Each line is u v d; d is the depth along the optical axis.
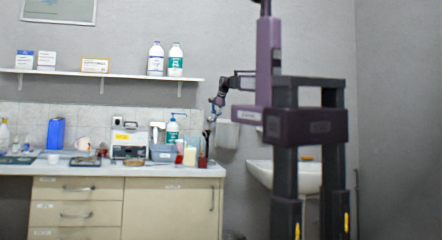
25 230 2.721
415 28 2.710
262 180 2.749
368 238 2.995
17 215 2.729
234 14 3.233
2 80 2.862
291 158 1.789
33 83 2.893
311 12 3.347
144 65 3.046
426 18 2.620
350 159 3.186
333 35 3.345
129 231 2.297
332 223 1.936
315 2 3.369
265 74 1.963
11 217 2.721
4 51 2.898
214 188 2.416
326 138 1.932
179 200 2.371
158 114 2.990
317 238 3.036
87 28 3.023
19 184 2.765
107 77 2.986
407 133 2.702
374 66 3.103
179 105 3.038
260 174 2.746
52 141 2.666
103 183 2.318
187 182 2.396
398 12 2.887
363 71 3.233
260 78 1.986
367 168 3.081
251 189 3.019
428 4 2.613
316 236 3.038
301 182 2.681
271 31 1.979
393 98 2.865
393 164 2.807
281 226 1.752
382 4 3.068
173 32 3.126
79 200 2.286
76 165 2.289
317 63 3.279
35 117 2.846
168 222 2.340
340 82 2.048
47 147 2.657
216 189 2.417
